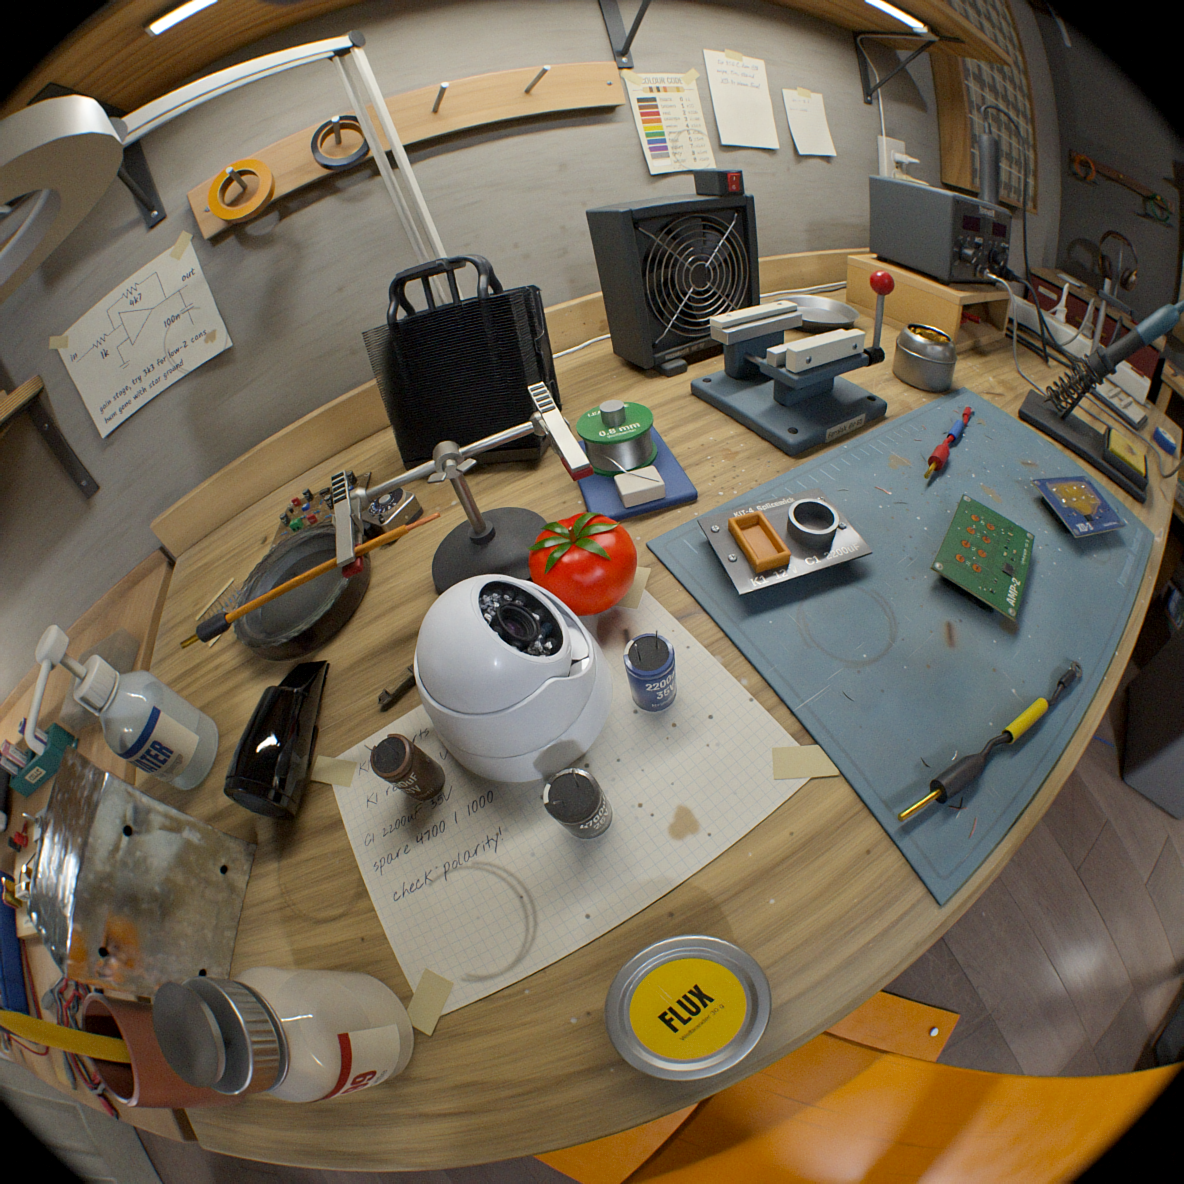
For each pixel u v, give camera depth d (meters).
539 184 0.375
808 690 0.206
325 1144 0.092
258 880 0.193
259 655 0.284
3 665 0.343
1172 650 0.505
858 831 0.163
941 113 0.349
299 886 0.189
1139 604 0.167
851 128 0.389
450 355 0.310
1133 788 0.547
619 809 0.193
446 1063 0.129
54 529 0.329
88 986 0.127
